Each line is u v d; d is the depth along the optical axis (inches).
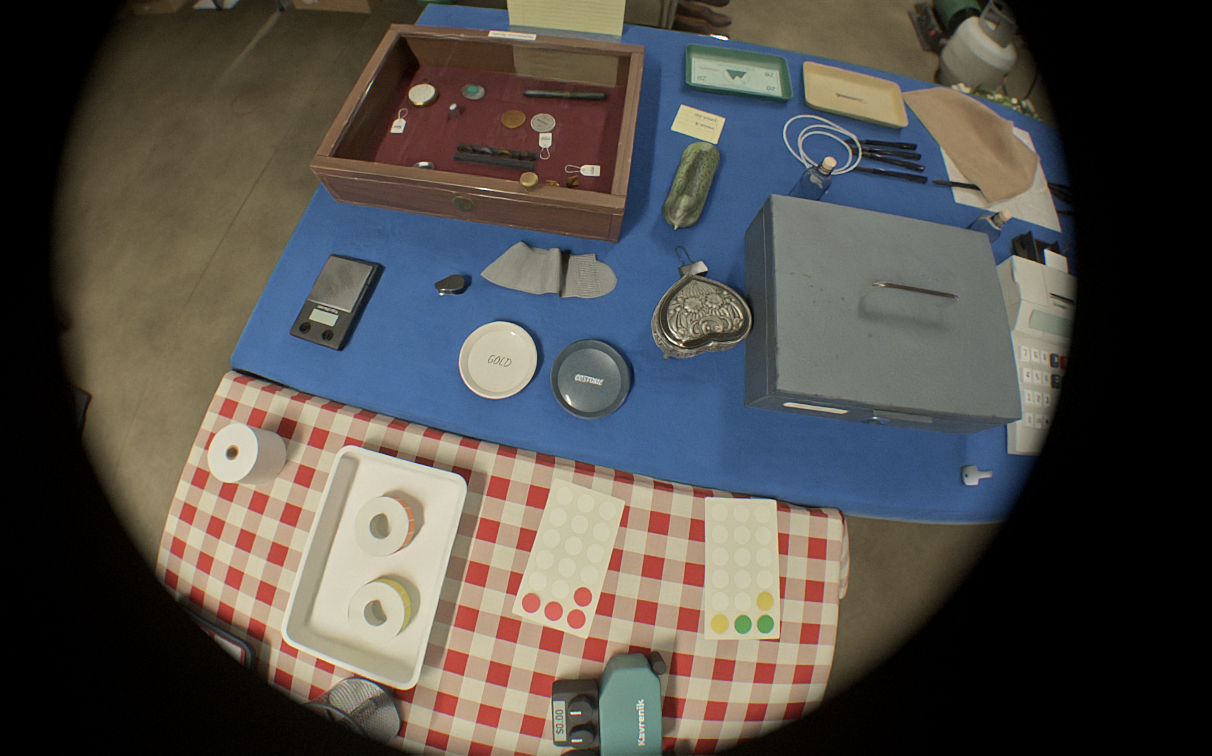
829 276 18.93
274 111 69.80
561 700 13.75
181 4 87.68
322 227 24.68
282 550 17.21
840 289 18.63
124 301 54.05
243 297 54.38
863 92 29.49
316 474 18.72
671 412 19.98
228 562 16.81
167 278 55.68
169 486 43.48
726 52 30.70
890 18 81.84
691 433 19.54
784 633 15.71
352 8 81.12
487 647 15.75
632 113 23.94
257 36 79.91
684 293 19.87
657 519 17.95
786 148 27.13
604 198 21.37
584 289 22.62
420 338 21.66
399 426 19.75
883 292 18.54
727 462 18.94
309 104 70.27
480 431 19.75
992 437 18.83
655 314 19.94
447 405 20.19
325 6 81.81
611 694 13.71
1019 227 24.48
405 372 20.89
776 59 30.40
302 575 15.74
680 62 30.80
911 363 17.05
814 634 15.60
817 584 16.52
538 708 14.69
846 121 28.29
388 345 21.51
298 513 17.94
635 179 26.04
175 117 70.28
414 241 24.21
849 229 20.03
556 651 15.70
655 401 20.21
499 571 17.08
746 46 31.73
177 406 47.77
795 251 19.51
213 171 64.19
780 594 16.43
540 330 21.81
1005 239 24.07
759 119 28.26
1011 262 21.01
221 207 60.99
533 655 15.63
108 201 62.18
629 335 21.66
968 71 65.43
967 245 19.61
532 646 15.79
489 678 15.21
